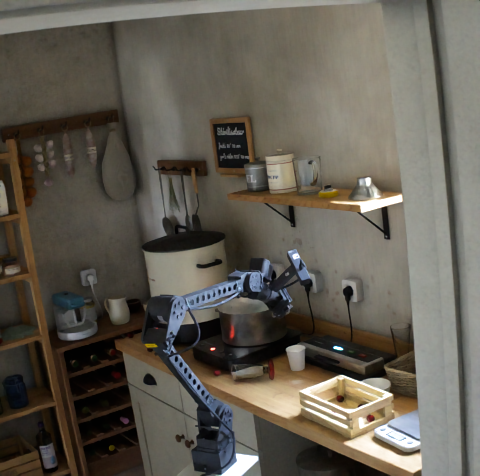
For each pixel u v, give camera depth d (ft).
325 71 9.451
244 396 8.854
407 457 6.922
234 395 8.924
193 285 10.657
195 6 2.936
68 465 13.096
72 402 12.890
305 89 9.836
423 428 4.244
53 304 13.680
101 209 14.038
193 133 12.268
